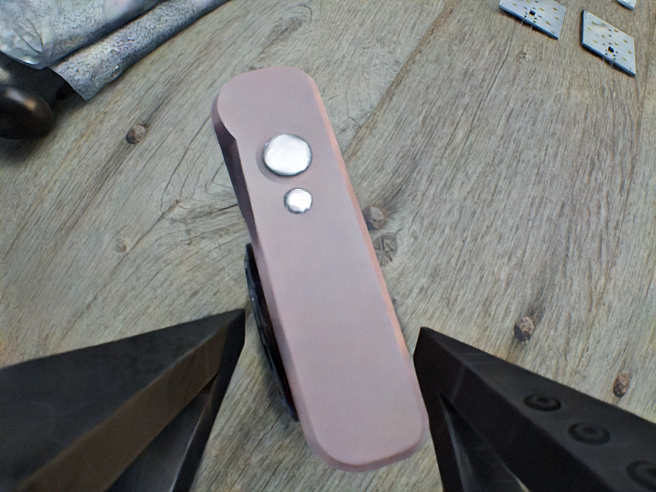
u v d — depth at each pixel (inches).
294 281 3.40
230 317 3.49
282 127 3.85
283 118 3.89
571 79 9.94
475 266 8.32
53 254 7.95
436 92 9.45
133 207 8.32
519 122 9.37
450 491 2.77
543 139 9.28
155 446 2.61
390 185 8.72
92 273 7.89
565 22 10.63
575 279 8.35
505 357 7.84
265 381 7.53
